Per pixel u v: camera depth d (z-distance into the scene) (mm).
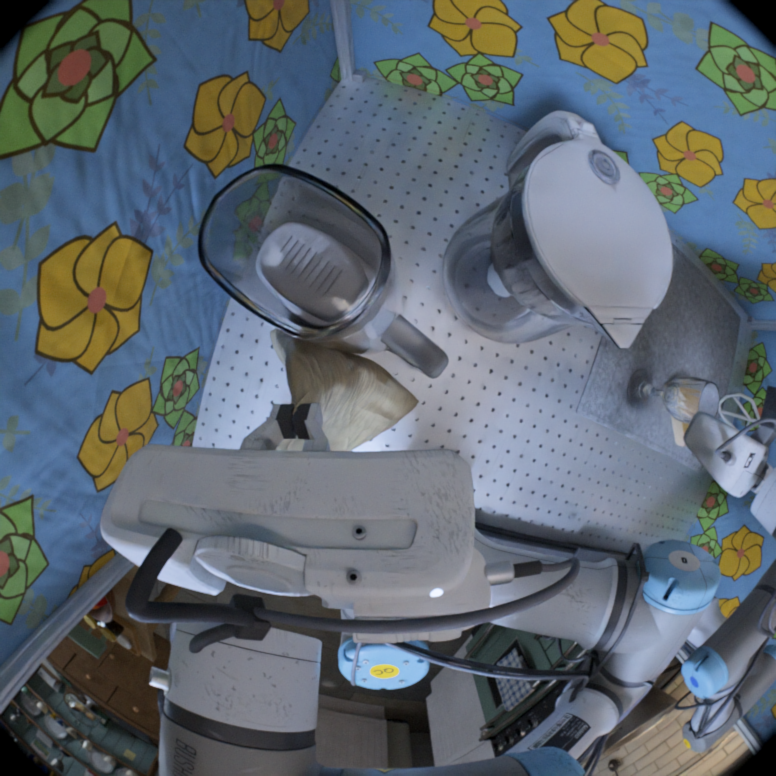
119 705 773
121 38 57
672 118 198
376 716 1531
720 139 163
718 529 427
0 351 97
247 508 135
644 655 124
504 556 212
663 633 119
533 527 489
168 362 327
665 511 501
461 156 411
